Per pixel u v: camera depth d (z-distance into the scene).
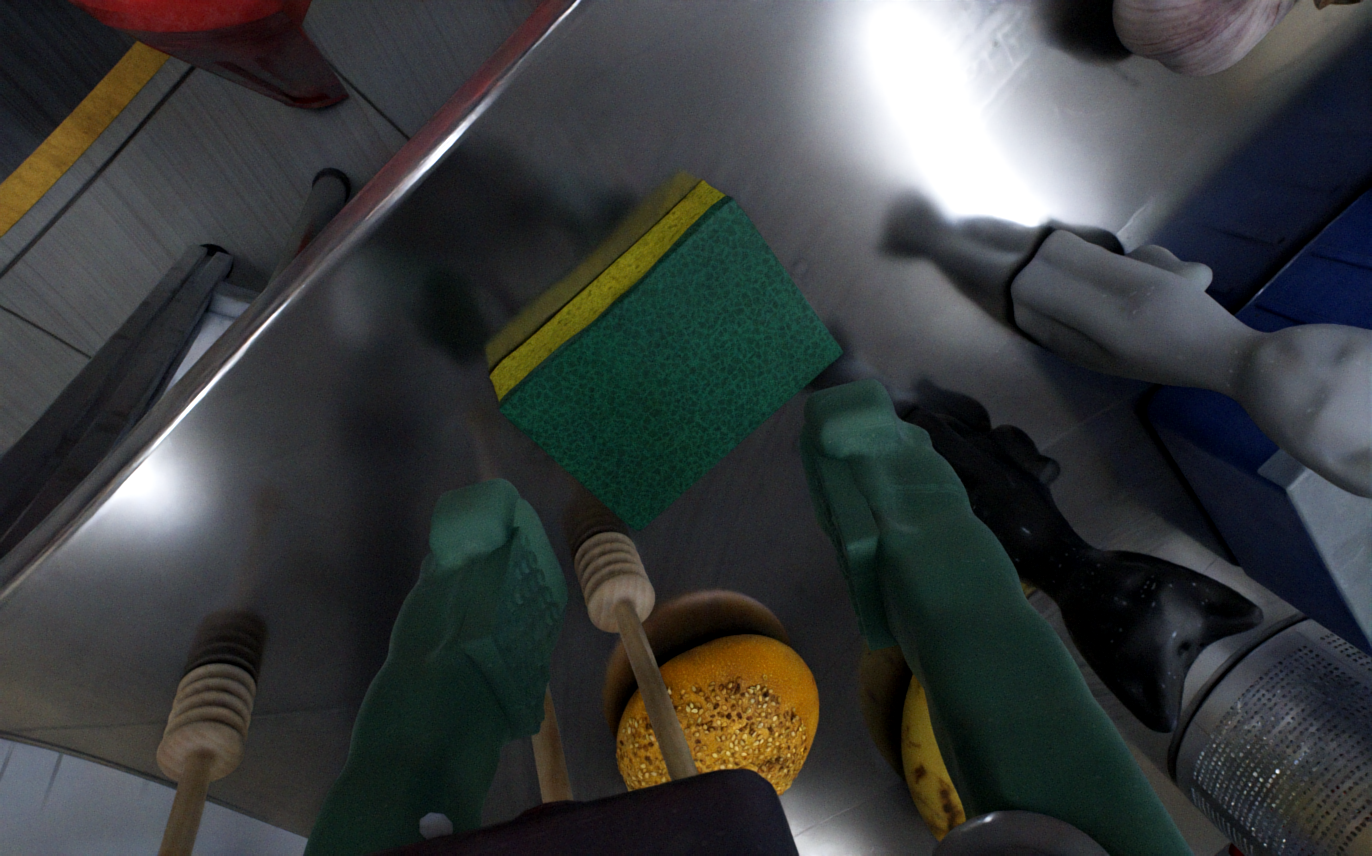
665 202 0.216
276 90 0.686
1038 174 0.251
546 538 0.157
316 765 0.258
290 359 0.203
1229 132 0.267
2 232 0.787
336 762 0.260
